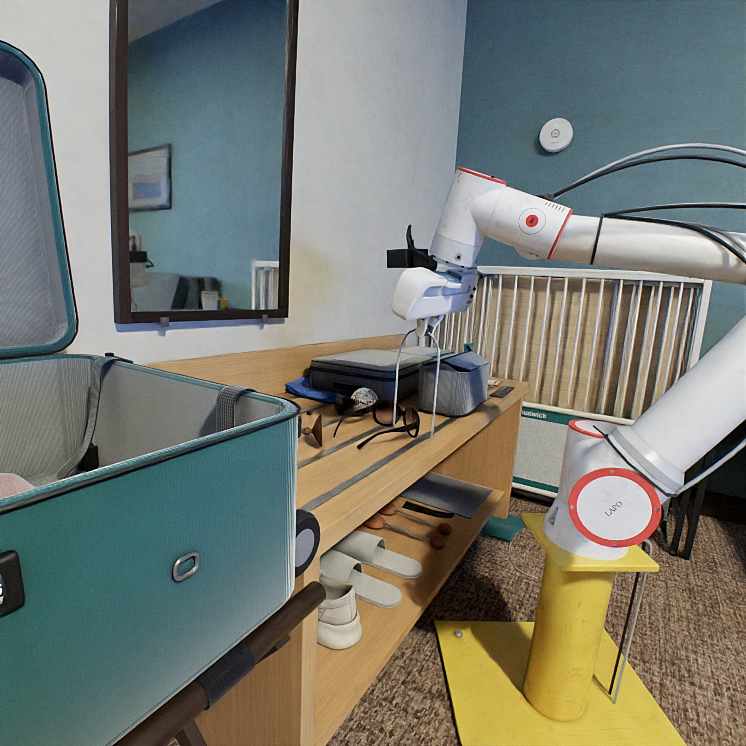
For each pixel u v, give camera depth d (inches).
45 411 22.73
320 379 46.11
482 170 78.39
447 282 28.50
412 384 48.10
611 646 39.40
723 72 58.80
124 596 10.31
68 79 26.39
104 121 28.71
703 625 42.92
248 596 14.26
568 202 71.86
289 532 15.80
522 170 74.89
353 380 44.35
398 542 48.47
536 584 48.95
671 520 65.11
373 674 31.29
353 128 52.65
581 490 23.59
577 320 63.19
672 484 22.25
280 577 15.63
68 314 24.11
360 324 60.50
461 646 38.91
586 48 67.24
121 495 9.93
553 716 31.83
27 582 8.37
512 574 50.62
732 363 20.88
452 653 38.07
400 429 32.19
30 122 23.82
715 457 65.62
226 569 13.22
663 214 65.19
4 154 23.01
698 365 22.44
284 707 22.90
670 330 59.27
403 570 42.83
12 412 21.38
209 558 12.56
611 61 65.76
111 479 9.67
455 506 57.39
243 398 17.47
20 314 23.36
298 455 29.66
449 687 34.58
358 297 59.09
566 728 31.23
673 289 57.08
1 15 22.85
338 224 52.95
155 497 10.73
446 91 73.28
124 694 10.61
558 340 64.74
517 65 72.88
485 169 78.10
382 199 60.71
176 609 11.74
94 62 27.50
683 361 58.92
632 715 32.32
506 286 70.12
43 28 24.71
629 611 32.72
